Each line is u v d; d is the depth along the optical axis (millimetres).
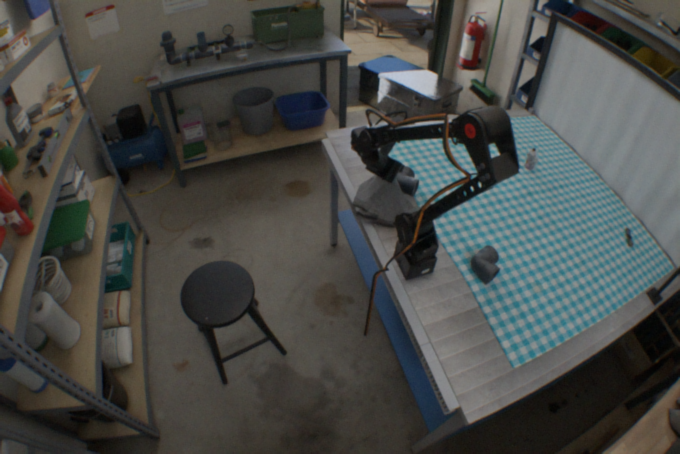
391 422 1393
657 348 1332
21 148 1141
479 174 622
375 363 1579
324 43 2058
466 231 1140
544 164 1404
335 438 1347
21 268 737
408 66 2885
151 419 1284
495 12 2190
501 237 1126
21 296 682
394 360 1588
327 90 2773
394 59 2980
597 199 1269
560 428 1306
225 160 2546
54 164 1043
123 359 1378
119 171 2275
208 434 1327
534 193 1270
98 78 2029
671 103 915
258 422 1382
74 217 1284
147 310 1720
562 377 1264
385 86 2800
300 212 2202
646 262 1048
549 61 1492
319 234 2087
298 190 2332
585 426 1291
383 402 1455
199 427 1345
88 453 924
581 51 1276
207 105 2526
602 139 1321
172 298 1778
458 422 826
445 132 654
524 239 1122
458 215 1191
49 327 917
